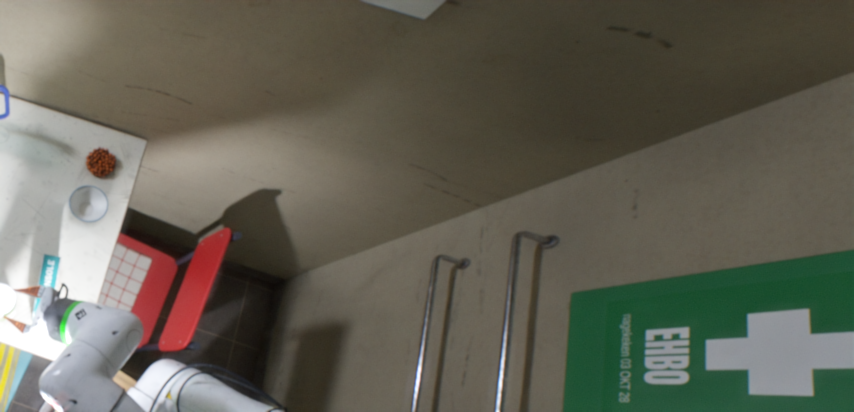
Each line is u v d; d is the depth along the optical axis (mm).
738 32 606
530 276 926
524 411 854
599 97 749
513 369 898
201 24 870
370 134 990
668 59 663
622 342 652
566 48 695
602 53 685
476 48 740
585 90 746
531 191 985
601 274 807
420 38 755
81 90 1176
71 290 1171
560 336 838
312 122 1013
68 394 682
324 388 1430
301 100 964
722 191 690
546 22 671
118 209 1224
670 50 652
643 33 643
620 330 659
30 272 1179
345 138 1026
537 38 695
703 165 722
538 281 908
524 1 655
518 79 765
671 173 758
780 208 628
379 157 1046
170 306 1925
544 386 836
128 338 737
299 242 1555
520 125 846
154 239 1937
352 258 1511
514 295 877
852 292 479
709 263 678
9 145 1258
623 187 819
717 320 568
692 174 731
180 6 848
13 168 1242
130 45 978
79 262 1188
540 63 729
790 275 523
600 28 655
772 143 656
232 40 881
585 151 853
